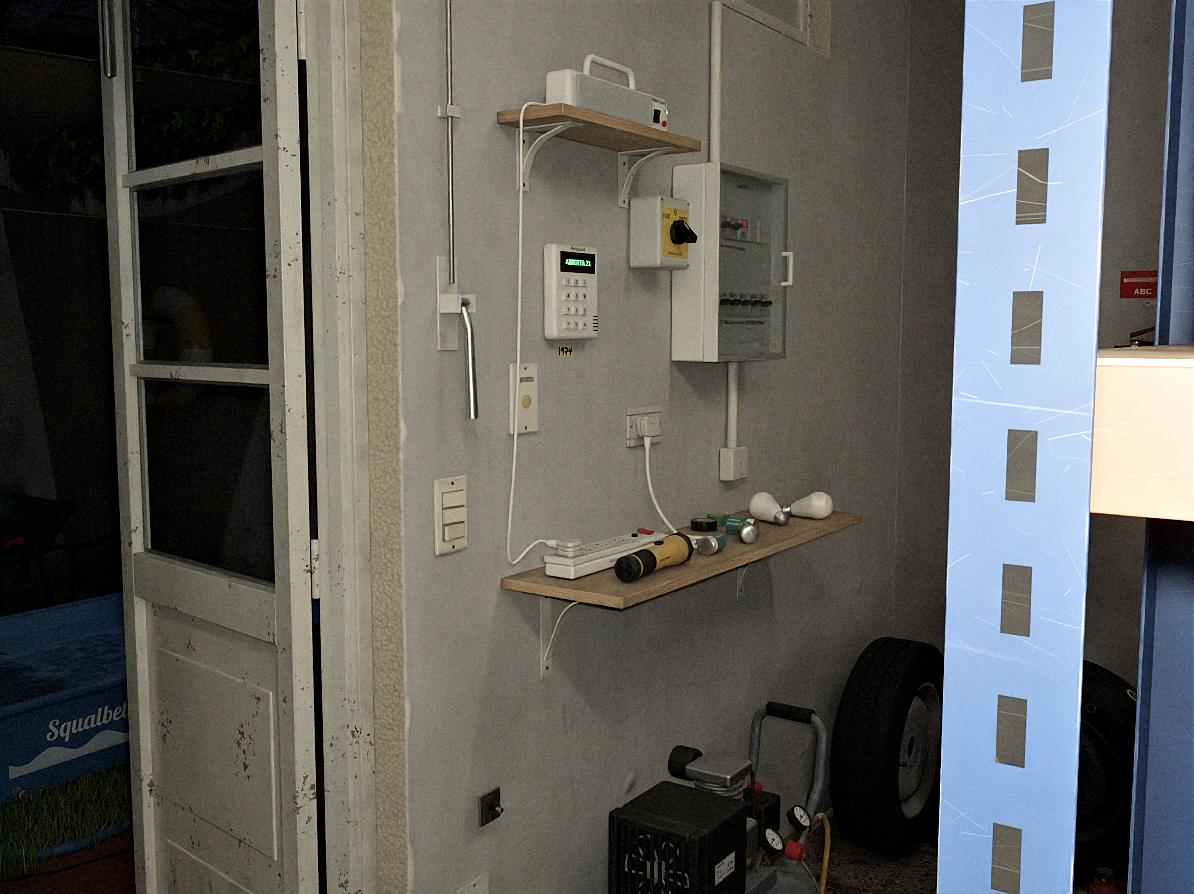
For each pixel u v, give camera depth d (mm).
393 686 1686
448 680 1750
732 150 2399
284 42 1619
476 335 1757
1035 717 317
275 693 1779
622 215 2071
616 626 2134
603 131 1835
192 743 1973
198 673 1939
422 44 1624
